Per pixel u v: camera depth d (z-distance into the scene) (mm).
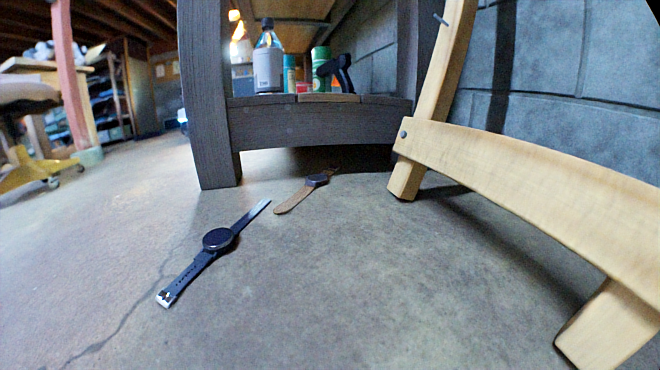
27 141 2234
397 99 378
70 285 118
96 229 223
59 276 122
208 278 169
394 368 97
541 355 72
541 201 97
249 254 205
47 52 617
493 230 226
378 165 508
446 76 226
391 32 582
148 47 2731
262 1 646
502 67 256
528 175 108
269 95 325
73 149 821
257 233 241
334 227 253
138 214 276
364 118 384
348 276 178
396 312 138
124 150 1298
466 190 359
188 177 452
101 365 69
